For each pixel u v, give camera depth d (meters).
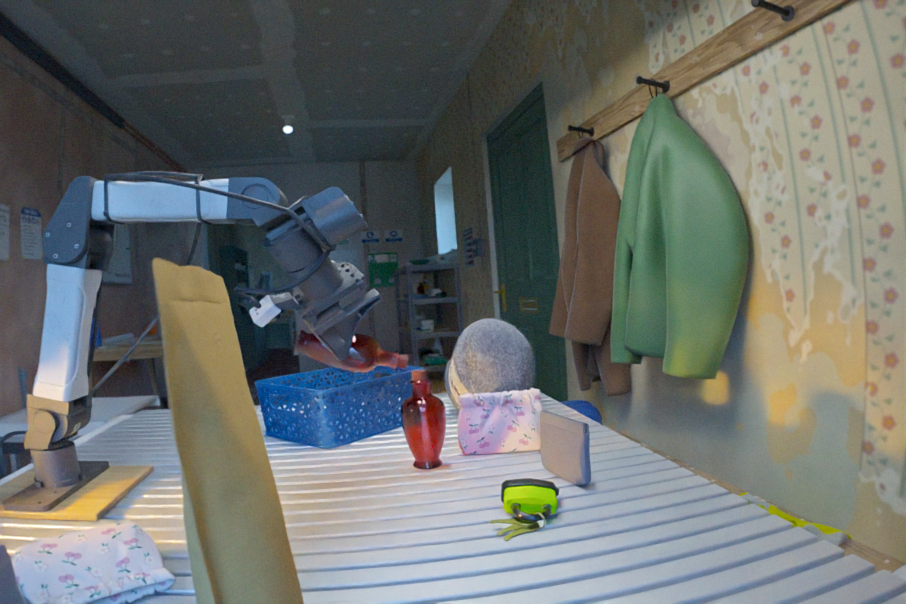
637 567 0.436
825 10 0.818
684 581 0.404
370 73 3.434
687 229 1.205
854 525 0.863
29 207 2.379
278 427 1.008
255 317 0.680
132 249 3.893
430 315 5.820
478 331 1.007
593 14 1.747
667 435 1.555
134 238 3.944
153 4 2.196
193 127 4.161
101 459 0.798
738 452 1.232
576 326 1.734
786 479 1.062
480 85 3.252
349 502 0.632
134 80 3.048
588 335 1.718
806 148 0.961
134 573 0.398
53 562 0.374
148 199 0.625
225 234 7.552
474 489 0.662
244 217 0.633
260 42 2.796
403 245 6.009
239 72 3.183
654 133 1.313
